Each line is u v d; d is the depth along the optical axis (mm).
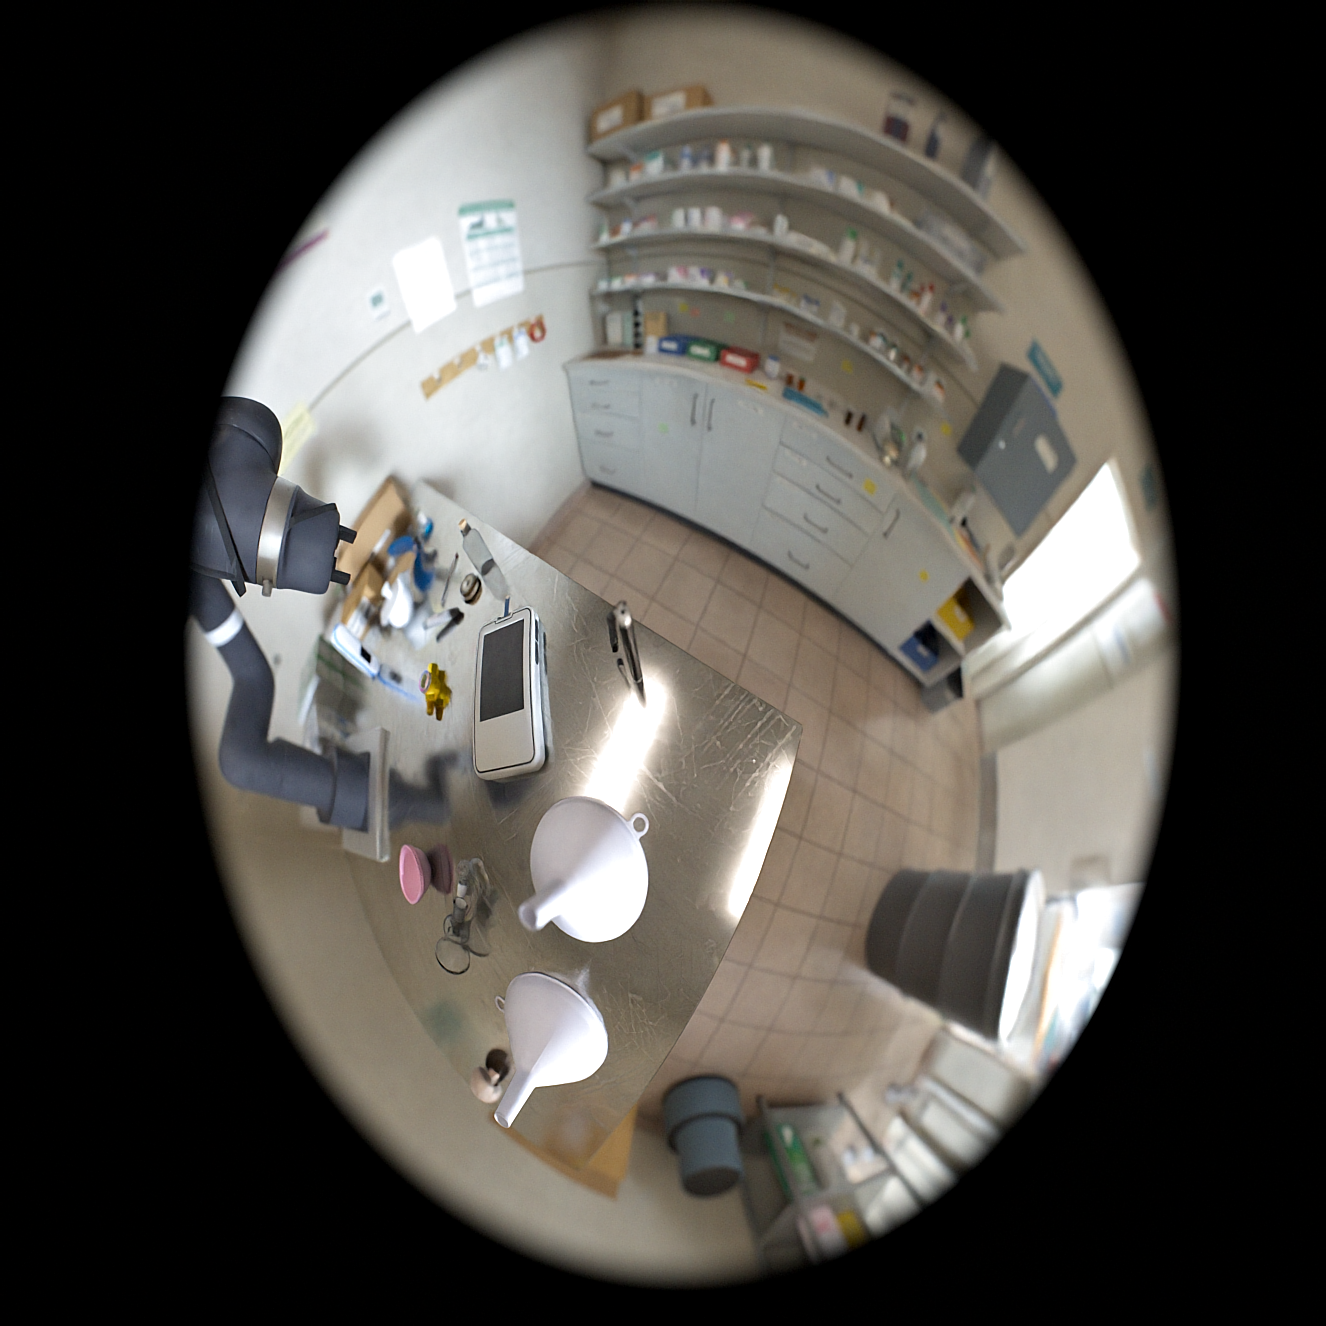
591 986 161
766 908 857
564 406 1222
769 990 665
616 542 1603
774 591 1533
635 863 217
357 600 246
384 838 153
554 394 1101
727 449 1105
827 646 1409
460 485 810
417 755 228
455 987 102
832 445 808
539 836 205
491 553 386
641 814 254
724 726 300
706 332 1018
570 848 185
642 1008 155
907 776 1087
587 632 335
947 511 762
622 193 363
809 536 1189
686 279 732
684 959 188
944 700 1108
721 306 865
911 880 701
